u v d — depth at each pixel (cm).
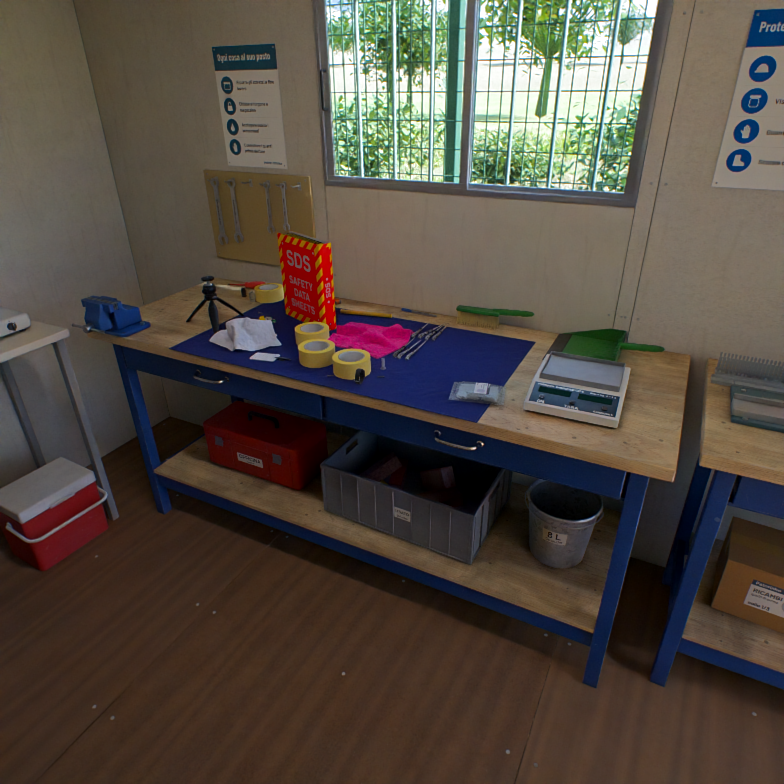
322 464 205.8
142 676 183.5
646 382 166.7
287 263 206.2
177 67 225.0
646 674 182.4
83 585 217.5
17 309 239.9
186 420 323.6
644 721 169.0
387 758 160.4
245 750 162.7
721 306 173.7
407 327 206.2
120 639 196.0
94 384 280.4
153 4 217.7
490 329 204.0
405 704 174.3
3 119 220.1
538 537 187.8
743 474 132.4
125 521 249.4
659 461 131.8
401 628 198.8
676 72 154.0
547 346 190.3
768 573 161.1
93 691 179.1
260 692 178.3
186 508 256.7
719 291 172.2
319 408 179.9
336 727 168.3
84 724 169.8
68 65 237.6
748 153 154.3
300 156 217.3
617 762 158.8
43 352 253.9
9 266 233.4
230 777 156.4
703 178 161.7
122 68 237.4
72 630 199.4
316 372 174.4
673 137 160.7
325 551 232.1
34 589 216.0
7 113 221.0
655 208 170.4
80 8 233.9
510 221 191.7
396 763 159.2
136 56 231.6
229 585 216.7
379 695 177.0
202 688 179.7
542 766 158.1
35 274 243.5
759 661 159.0
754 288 167.7
